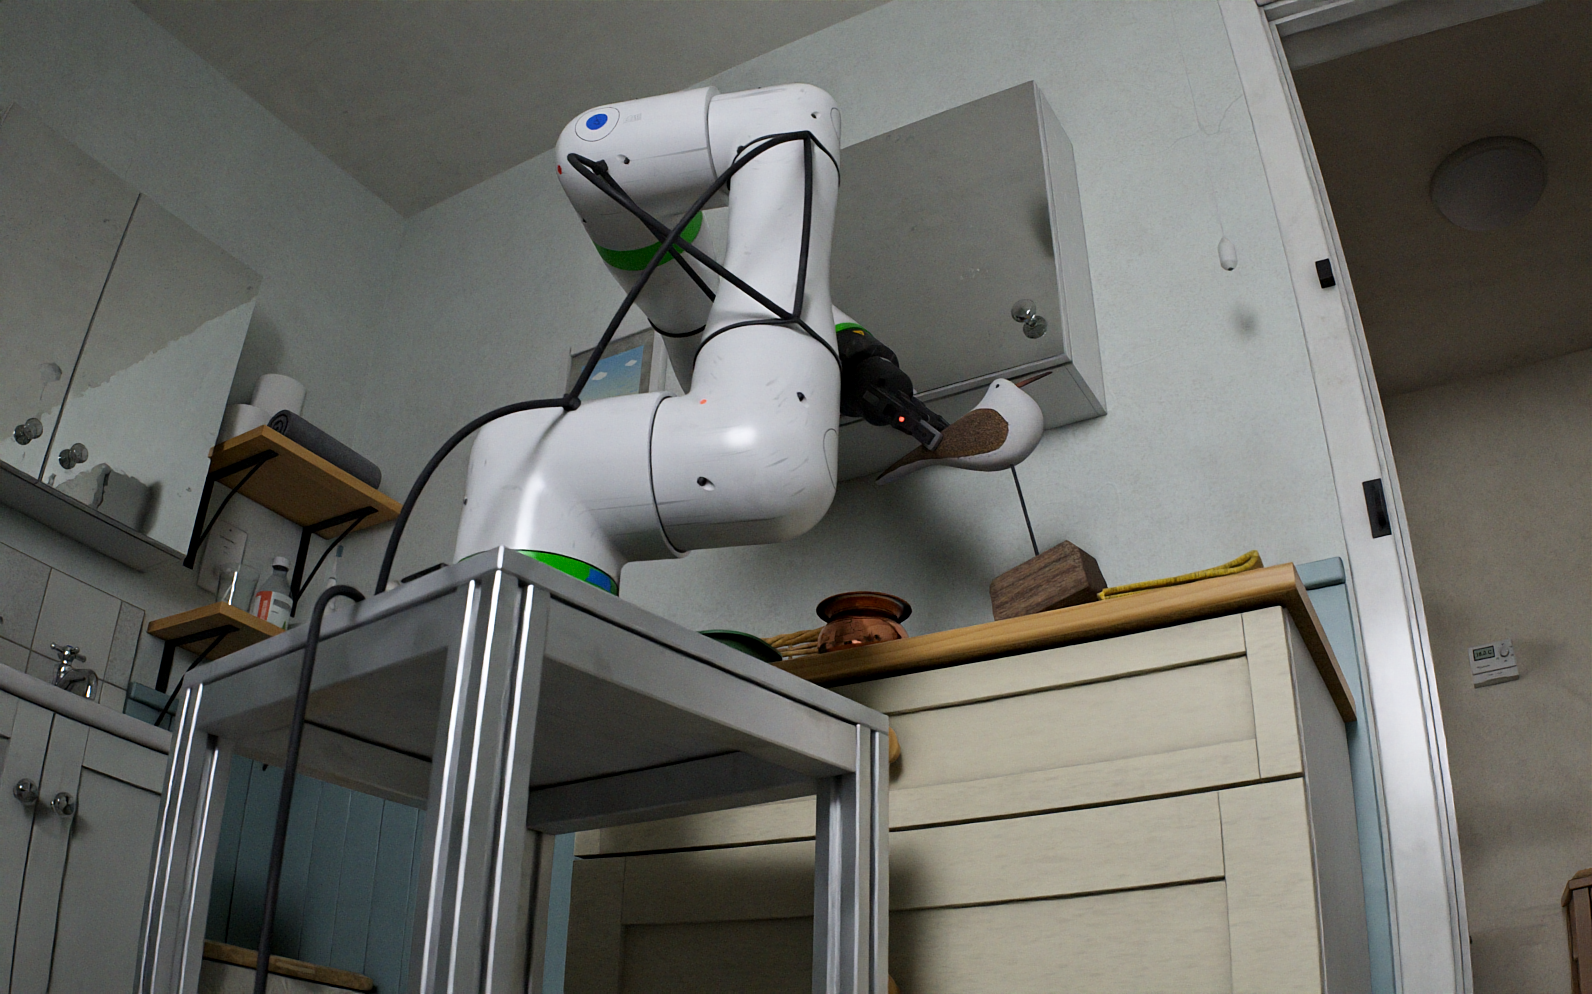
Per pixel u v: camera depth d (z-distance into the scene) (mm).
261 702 829
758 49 2406
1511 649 2928
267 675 837
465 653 684
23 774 1371
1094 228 1809
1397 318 3098
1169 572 1524
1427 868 1198
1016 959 992
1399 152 2549
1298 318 1571
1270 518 1481
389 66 2443
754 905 1134
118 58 2194
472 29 2358
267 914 654
